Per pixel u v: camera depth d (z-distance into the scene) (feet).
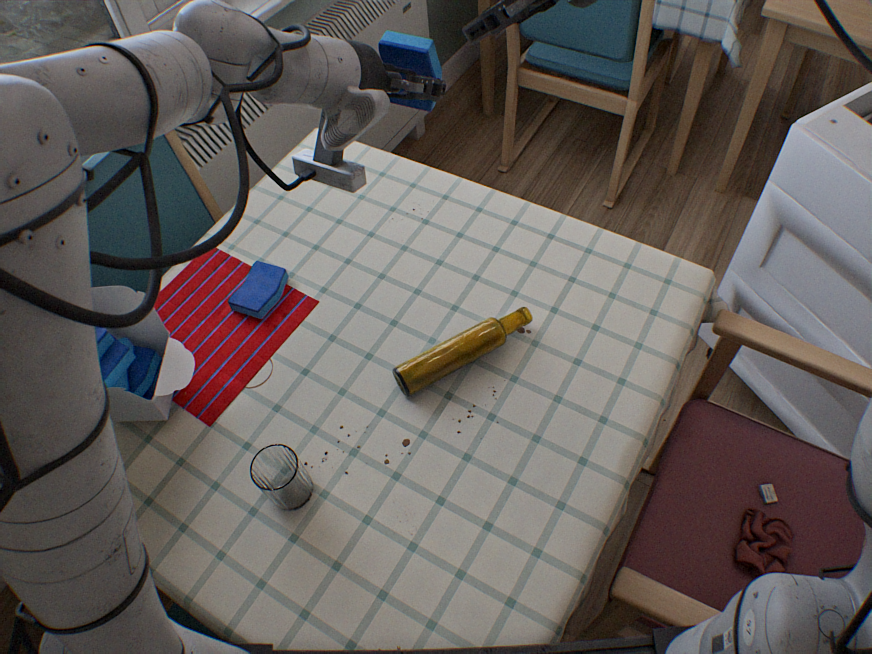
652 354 3.201
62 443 0.947
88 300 0.954
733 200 7.156
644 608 2.651
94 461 1.033
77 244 0.879
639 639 2.322
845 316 3.915
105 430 1.067
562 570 2.603
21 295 0.746
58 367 0.891
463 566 2.644
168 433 3.113
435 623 2.511
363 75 2.083
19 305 0.780
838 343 4.048
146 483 2.955
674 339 3.245
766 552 3.361
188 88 1.335
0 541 0.989
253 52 1.645
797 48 9.054
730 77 8.627
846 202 3.507
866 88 3.816
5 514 0.952
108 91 1.133
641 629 4.558
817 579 1.464
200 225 4.531
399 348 3.329
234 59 1.599
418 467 2.929
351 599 2.589
